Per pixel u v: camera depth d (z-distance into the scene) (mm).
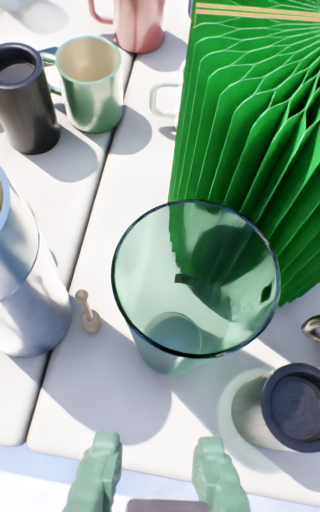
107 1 696
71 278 526
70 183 558
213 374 473
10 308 309
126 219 542
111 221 540
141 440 443
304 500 432
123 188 560
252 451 445
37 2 686
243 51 272
